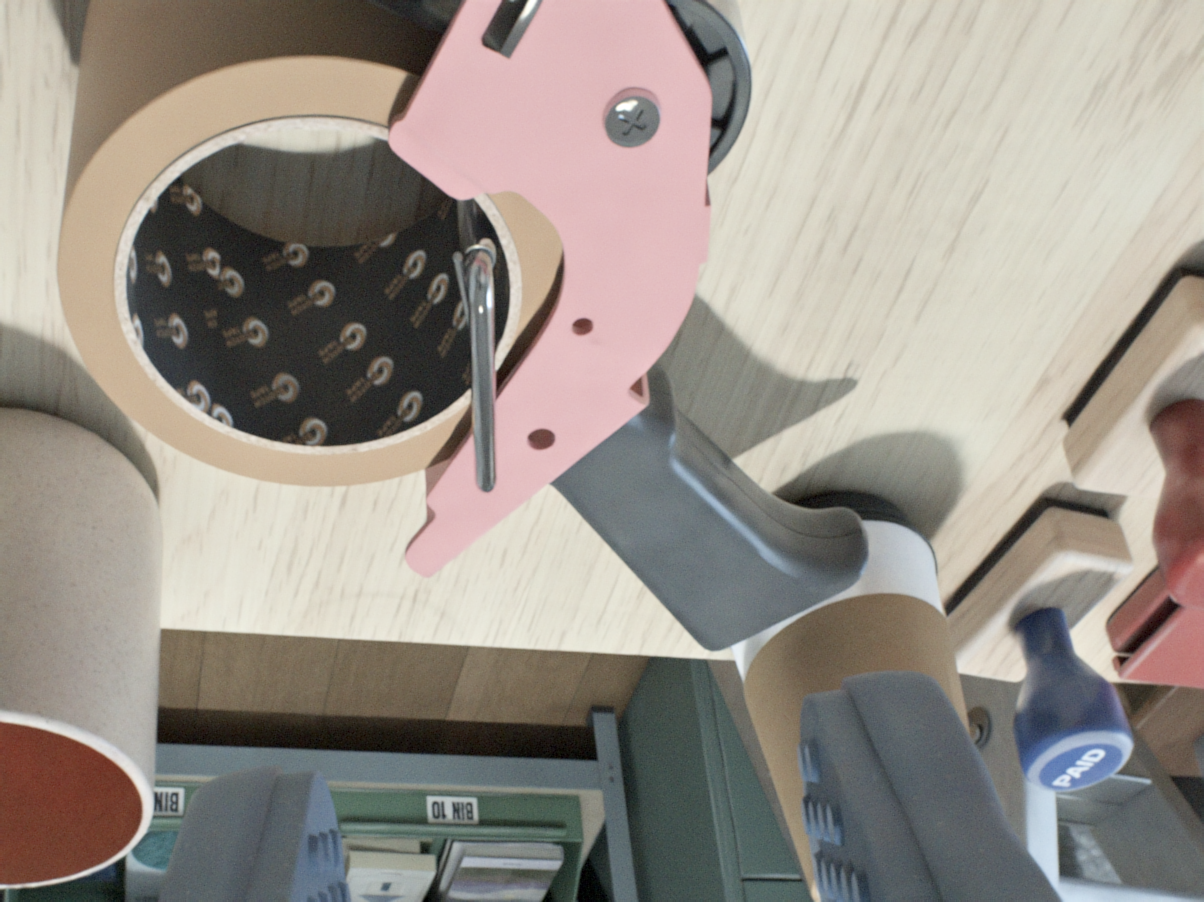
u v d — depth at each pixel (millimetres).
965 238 383
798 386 419
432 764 2272
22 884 408
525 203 284
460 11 247
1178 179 375
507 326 306
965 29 337
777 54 337
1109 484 429
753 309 395
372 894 2284
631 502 372
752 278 387
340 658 2223
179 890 112
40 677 355
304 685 2267
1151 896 1130
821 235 378
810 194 368
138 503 402
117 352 305
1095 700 448
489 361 298
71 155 285
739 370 412
